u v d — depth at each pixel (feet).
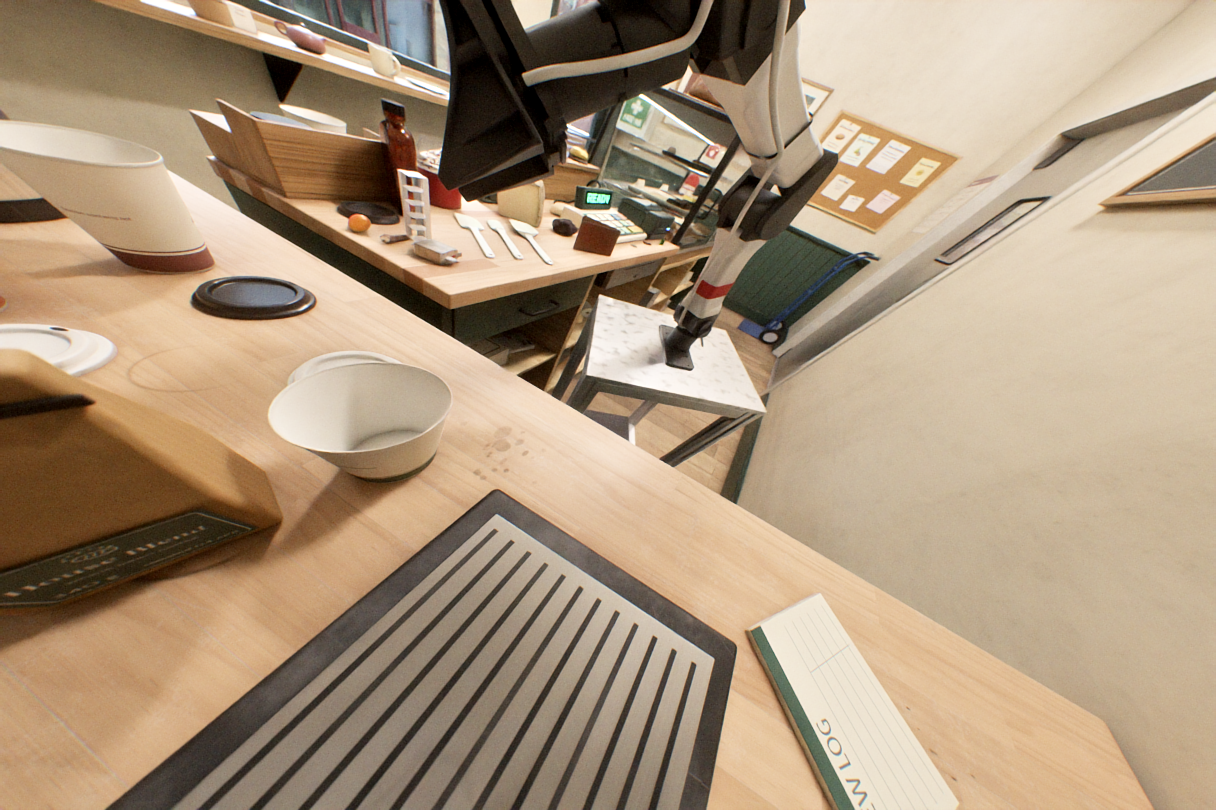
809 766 0.680
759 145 1.065
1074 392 1.863
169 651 0.521
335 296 1.285
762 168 1.210
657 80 0.721
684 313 2.021
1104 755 0.915
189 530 0.524
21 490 0.353
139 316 0.941
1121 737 0.977
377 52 4.147
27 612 0.479
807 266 9.401
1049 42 5.583
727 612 0.864
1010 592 1.423
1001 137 6.432
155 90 3.444
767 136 1.010
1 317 0.815
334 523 0.723
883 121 7.000
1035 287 2.800
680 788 0.530
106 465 0.386
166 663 0.512
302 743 0.444
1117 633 1.124
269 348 1.006
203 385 0.854
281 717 0.454
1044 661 1.202
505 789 0.472
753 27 0.663
